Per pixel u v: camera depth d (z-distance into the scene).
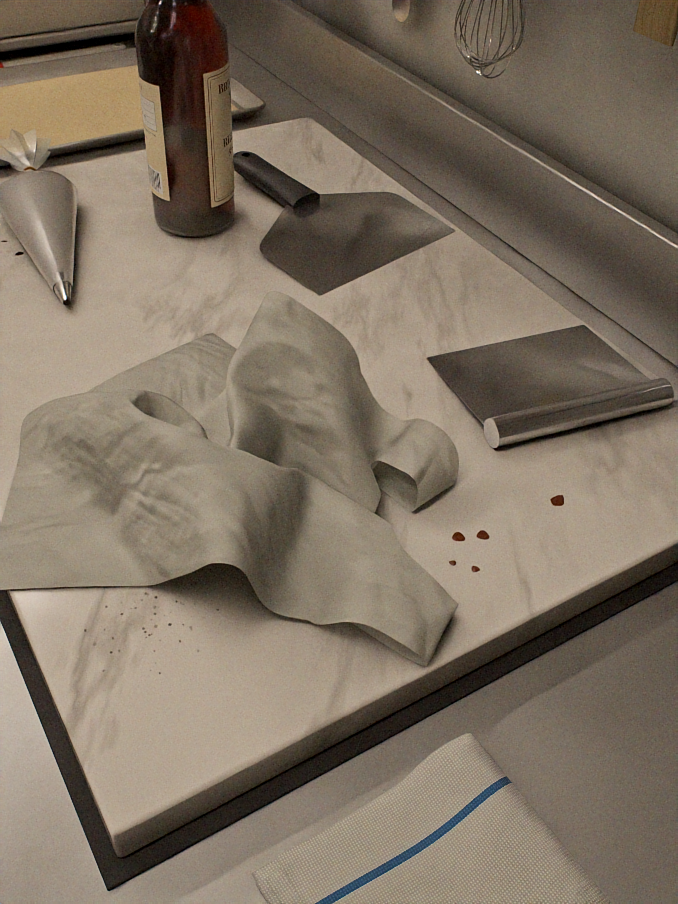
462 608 0.541
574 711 0.530
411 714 0.521
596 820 0.482
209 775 0.457
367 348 0.730
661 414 0.683
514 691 0.538
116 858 0.454
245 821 0.474
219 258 0.822
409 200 0.918
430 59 0.981
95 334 0.729
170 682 0.496
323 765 0.496
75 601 0.533
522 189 0.877
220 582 0.548
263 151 0.988
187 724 0.478
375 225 0.868
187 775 0.457
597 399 0.659
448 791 0.475
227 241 0.844
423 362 0.719
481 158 0.915
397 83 0.997
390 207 0.893
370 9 1.045
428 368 0.713
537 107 0.865
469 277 0.815
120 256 0.818
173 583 0.546
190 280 0.793
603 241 0.807
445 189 0.985
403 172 1.037
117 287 0.780
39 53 1.265
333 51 1.088
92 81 1.186
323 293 0.784
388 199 0.903
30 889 0.445
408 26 0.995
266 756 0.468
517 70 0.871
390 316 0.764
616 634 0.572
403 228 0.869
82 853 0.458
